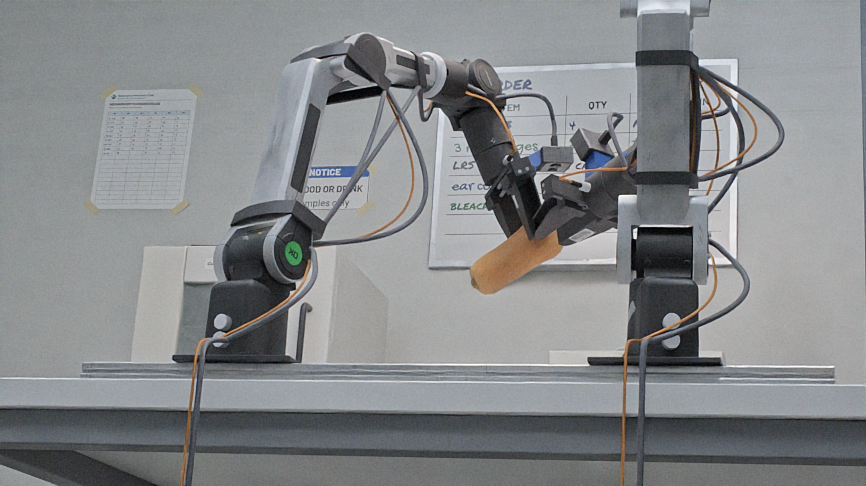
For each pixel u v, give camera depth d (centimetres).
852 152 318.8
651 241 164.8
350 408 162.7
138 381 169.0
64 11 371.8
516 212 212.3
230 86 355.6
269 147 182.7
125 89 361.5
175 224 347.9
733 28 332.8
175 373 170.1
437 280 330.2
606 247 322.9
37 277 351.6
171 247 296.5
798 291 312.4
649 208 165.1
